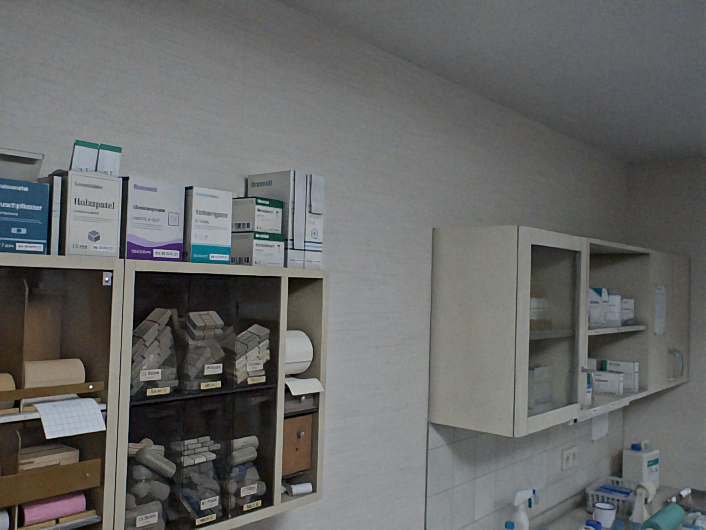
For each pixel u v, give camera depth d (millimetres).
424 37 1869
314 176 1525
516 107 2559
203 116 1489
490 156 2472
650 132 2892
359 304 1901
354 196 1883
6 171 1055
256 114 1606
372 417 1947
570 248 2235
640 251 2785
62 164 1245
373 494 1951
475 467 2378
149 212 1212
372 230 1945
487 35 1840
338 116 1831
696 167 3388
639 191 3561
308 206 1517
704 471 3303
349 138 1866
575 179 3073
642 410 3502
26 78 1195
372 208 1945
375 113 1954
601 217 3321
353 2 1651
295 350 1484
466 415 2068
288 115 1687
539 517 2752
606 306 2629
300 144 1720
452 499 2263
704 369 3323
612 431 3422
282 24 1671
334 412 1821
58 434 1035
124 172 1342
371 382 1943
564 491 2967
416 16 1725
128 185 1180
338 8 1690
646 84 2229
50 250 1077
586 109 2557
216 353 1315
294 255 1483
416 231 2113
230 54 1546
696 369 3346
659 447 3441
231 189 1549
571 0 1602
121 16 1336
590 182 3211
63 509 1091
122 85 1338
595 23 1735
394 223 2025
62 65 1245
